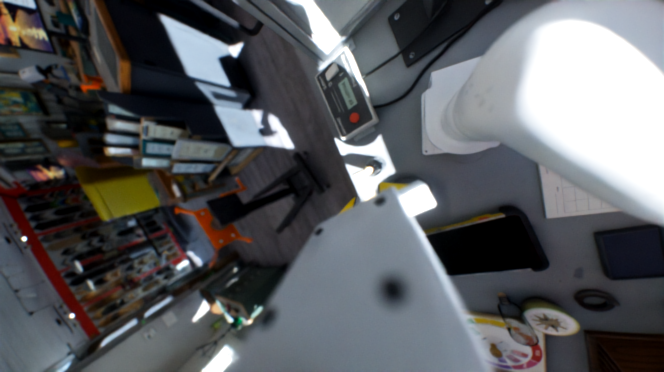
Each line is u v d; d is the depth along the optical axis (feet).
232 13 4.440
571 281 0.922
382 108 1.140
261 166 6.066
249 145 4.913
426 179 1.152
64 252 11.911
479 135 0.446
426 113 0.833
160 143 3.867
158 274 16.038
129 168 9.100
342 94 1.106
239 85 4.408
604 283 0.847
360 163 1.364
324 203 5.090
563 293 0.960
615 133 0.215
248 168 6.539
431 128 0.844
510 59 0.256
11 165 10.824
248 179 6.806
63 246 11.954
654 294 0.752
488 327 1.222
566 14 0.204
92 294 12.446
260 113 5.185
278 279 6.868
